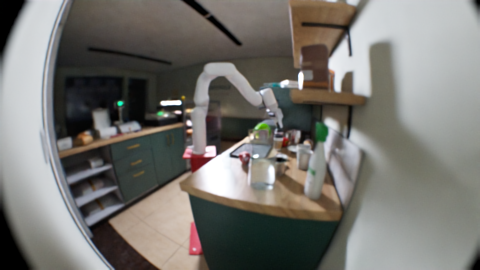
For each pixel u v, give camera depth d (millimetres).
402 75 160
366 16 235
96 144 926
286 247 454
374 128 281
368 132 313
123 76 4044
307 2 318
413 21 87
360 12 259
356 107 400
